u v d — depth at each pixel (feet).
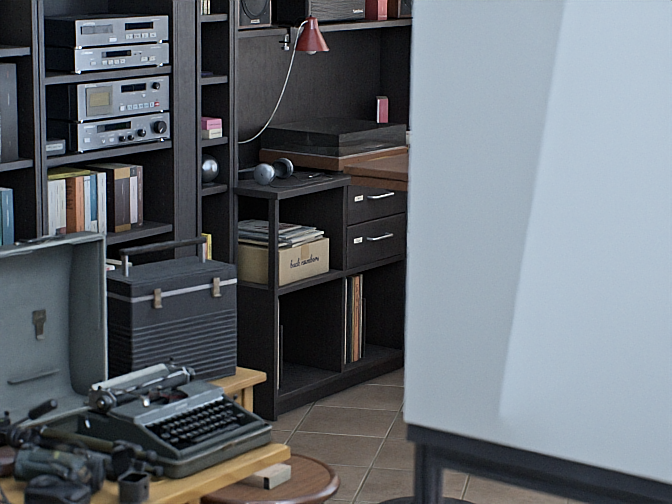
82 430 11.775
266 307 17.749
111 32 15.923
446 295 8.263
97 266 12.813
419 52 8.140
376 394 19.036
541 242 7.881
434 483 8.588
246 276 18.080
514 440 8.147
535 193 7.860
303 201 18.880
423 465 8.611
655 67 7.383
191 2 16.795
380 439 17.371
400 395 19.009
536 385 8.020
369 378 19.632
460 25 7.972
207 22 17.503
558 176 7.770
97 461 10.946
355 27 19.322
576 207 7.736
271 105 19.593
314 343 19.109
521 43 7.782
